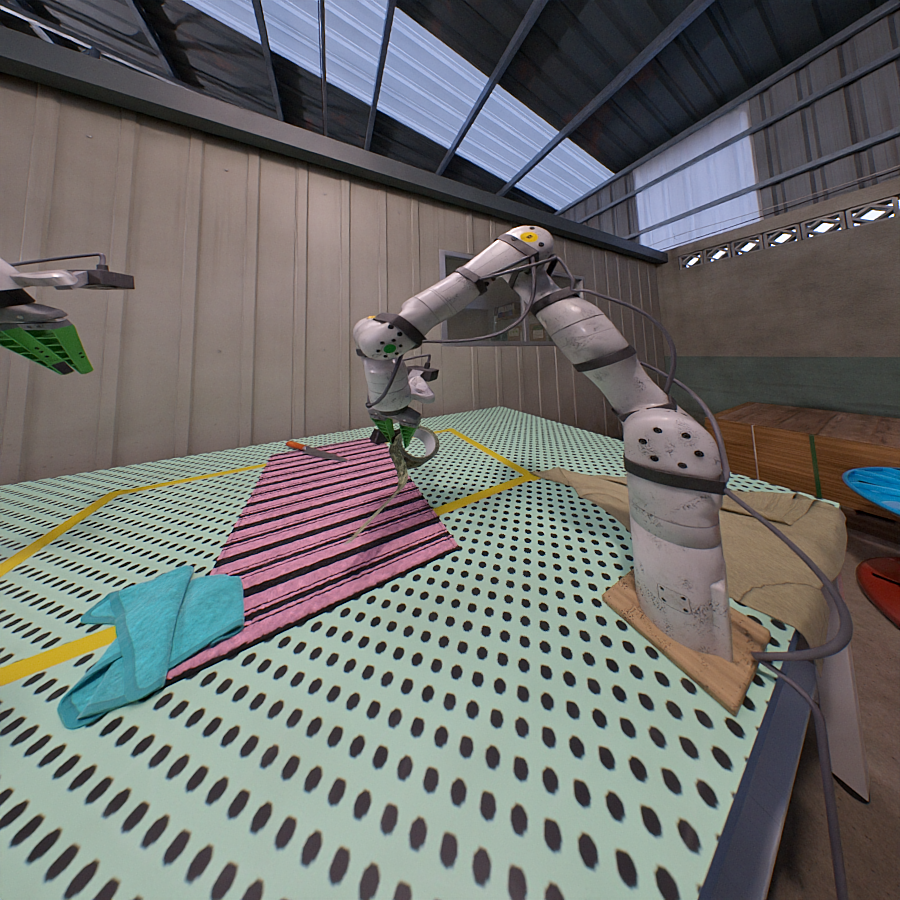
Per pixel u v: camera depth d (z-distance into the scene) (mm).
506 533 470
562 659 277
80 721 236
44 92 879
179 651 285
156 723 235
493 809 187
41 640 307
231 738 225
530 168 3392
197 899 158
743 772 202
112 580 388
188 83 2881
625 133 2878
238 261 1099
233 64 2633
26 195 848
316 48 2421
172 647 290
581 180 3620
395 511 538
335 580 376
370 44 2333
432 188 1459
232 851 173
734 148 2424
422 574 387
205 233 1055
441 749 216
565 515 518
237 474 728
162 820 186
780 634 297
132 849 175
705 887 161
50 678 270
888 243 1679
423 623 317
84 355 390
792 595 340
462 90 2628
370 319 385
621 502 553
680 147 2800
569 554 419
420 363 1445
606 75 2362
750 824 374
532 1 1952
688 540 283
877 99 1783
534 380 1856
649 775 201
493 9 2018
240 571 395
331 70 2583
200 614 318
